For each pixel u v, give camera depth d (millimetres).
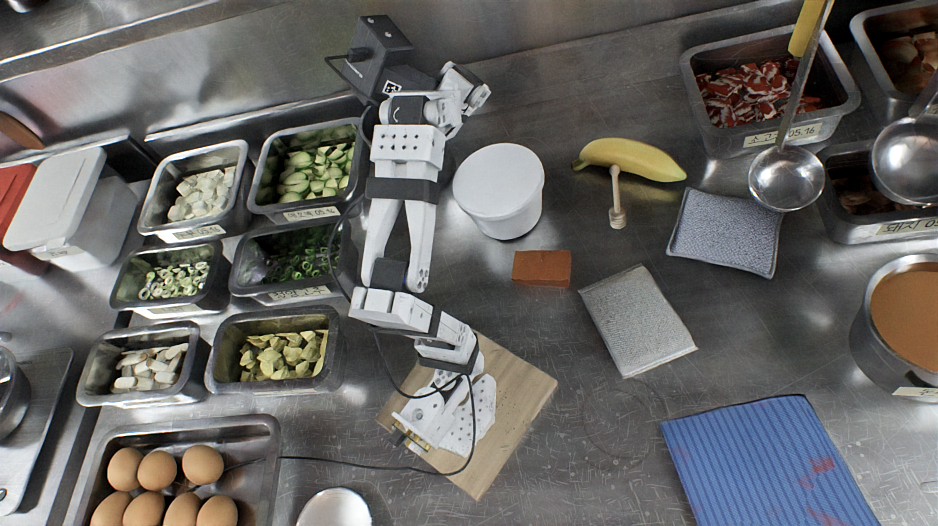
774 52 758
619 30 790
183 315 855
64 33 508
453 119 494
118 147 990
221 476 707
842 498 516
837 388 570
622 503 572
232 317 751
